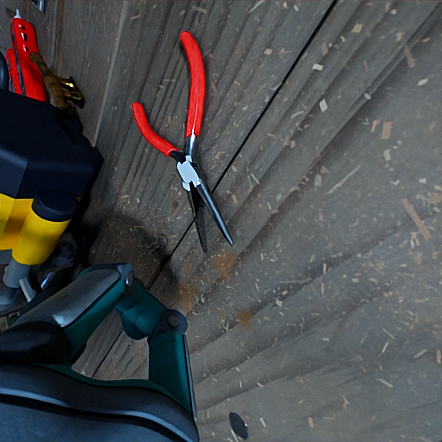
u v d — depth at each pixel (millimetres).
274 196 119
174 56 158
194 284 170
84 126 275
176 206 175
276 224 121
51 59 321
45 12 311
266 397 138
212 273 156
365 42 87
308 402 120
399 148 84
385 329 93
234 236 140
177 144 166
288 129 110
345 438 109
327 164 101
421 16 77
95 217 282
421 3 76
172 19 155
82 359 387
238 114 129
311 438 121
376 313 95
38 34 341
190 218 168
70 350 64
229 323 151
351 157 94
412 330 88
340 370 107
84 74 257
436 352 84
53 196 211
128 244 233
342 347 105
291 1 104
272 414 136
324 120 99
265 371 136
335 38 94
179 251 178
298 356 120
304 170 108
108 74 222
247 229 133
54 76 256
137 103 182
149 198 198
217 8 130
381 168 88
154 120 181
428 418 88
